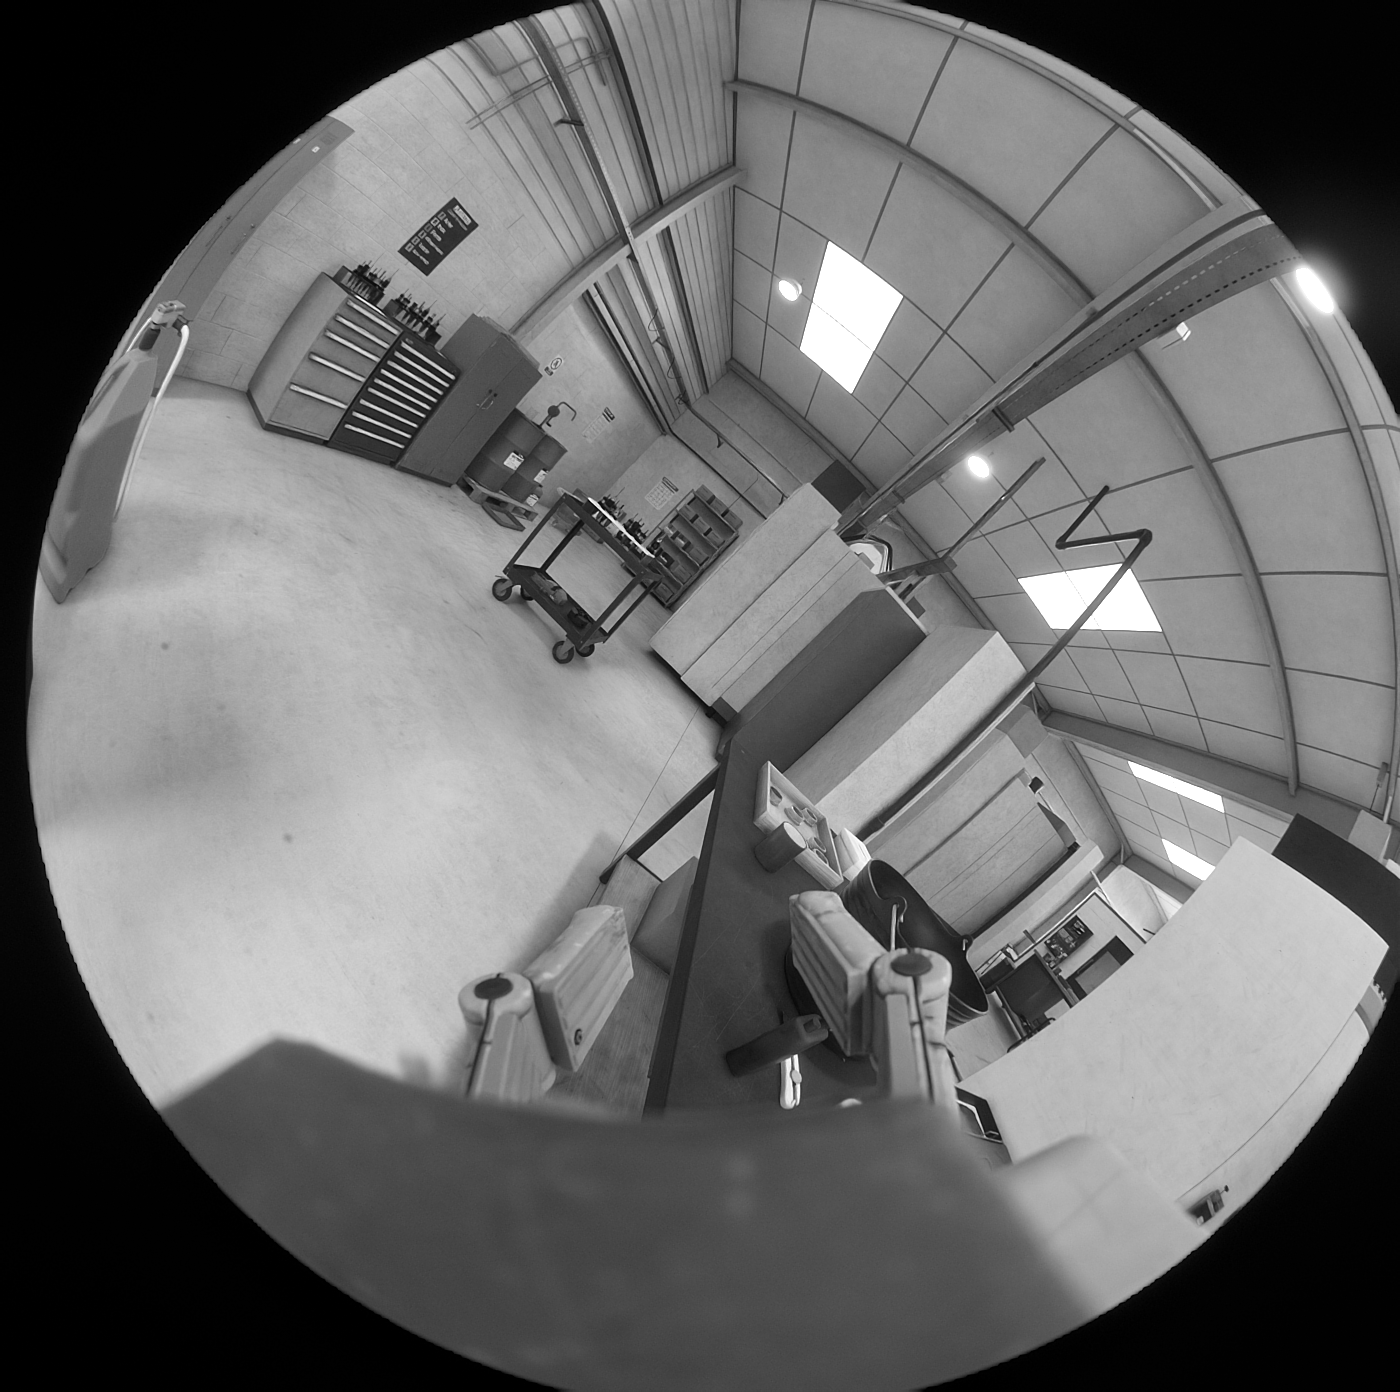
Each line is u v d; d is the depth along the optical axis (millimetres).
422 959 818
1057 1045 1355
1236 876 1130
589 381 4692
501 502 4269
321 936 635
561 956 78
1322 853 737
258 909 532
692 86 1256
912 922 759
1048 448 3497
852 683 3552
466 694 1762
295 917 606
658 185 2343
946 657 2817
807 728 3651
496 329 2458
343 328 1355
